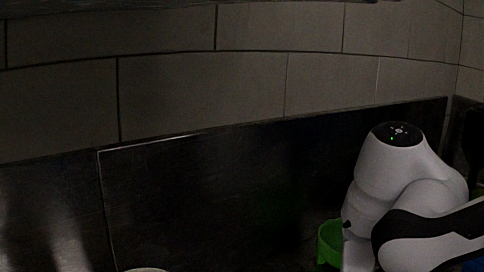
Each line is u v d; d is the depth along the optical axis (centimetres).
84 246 44.3
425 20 86.7
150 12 42.4
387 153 40.3
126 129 45.7
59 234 41.4
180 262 56.2
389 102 83.6
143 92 45.6
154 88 46.4
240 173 58.2
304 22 59.1
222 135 53.6
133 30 41.9
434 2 88.0
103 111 42.9
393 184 42.1
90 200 43.2
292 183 67.3
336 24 64.3
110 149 43.1
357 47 70.3
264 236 67.3
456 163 118.3
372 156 42.2
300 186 69.1
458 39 106.8
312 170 69.9
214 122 54.4
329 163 72.8
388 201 44.2
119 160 44.3
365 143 44.0
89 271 45.8
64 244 42.2
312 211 74.5
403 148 39.2
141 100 45.8
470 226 28.2
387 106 81.1
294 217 71.2
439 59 99.1
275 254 71.3
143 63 44.3
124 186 45.9
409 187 41.0
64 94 38.8
